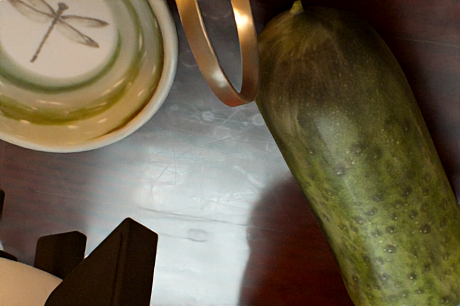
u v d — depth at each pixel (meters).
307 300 0.522
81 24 0.434
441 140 0.464
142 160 0.482
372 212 0.423
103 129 0.448
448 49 0.439
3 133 0.449
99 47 0.440
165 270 0.517
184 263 0.514
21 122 0.452
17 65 0.447
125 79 0.444
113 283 0.133
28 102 0.454
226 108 0.463
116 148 0.479
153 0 0.409
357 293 0.457
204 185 0.487
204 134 0.471
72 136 0.451
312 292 0.519
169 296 0.527
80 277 0.144
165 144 0.476
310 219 0.494
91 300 0.137
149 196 0.493
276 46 0.403
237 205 0.492
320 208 0.433
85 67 0.446
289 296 0.521
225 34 0.443
